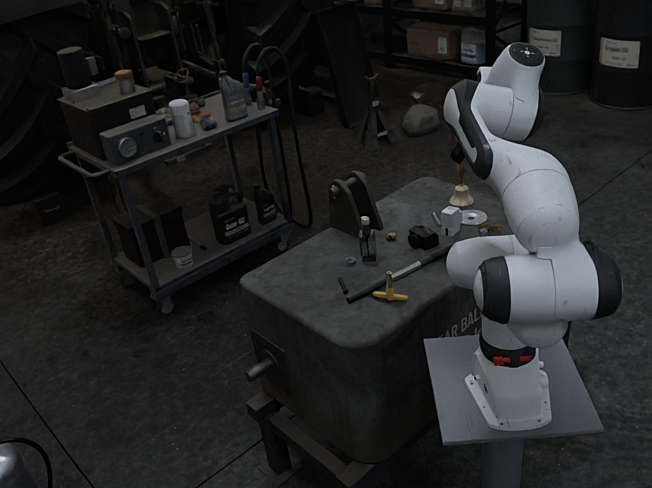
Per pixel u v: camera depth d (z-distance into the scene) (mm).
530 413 1355
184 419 2580
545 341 1036
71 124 2944
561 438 2294
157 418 2601
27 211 4471
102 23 4457
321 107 5569
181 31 4742
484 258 1238
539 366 1418
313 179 4423
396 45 7169
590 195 3805
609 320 2819
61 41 3774
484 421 1381
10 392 2826
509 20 6018
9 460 1950
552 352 1543
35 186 4303
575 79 5236
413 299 1753
